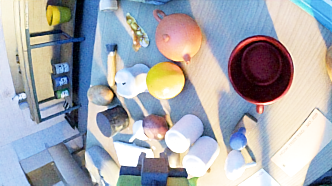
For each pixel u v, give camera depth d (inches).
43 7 70.51
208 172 12.92
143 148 19.72
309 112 5.91
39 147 110.12
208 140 12.24
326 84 4.68
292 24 5.49
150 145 19.06
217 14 9.03
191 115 13.28
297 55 5.85
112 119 18.92
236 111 10.23
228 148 11.46
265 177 9.09
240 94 7.19
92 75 24.00
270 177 8.73
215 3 8.80
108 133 19.57
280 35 6.34
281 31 6.20
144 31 14.35
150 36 14.06
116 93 20.89
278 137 7.99
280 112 7.61
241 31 8.24
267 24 6.75
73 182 76.09
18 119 100.92
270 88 7.13
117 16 16.20
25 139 112.11
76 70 97.81
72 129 129.83
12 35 67.73
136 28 14.55
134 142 21.37
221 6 8.58
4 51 70.06
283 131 7.63
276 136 8.10
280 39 6.43
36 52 83.79
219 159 12.37
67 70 88.19
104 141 28.15
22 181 87.52
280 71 6.96
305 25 4.84
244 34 8.16
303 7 4.48
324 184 5.29
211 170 13.29
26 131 112.05
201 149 11.49
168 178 7.40
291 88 6.68
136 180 7.46
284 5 5.43
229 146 11.35
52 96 111.38
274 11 6.08
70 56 82.74
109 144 27.08
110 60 18.30
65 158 85.79
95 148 29.95
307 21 4.66
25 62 63.81
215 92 11.17
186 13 10.72
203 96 12.08
